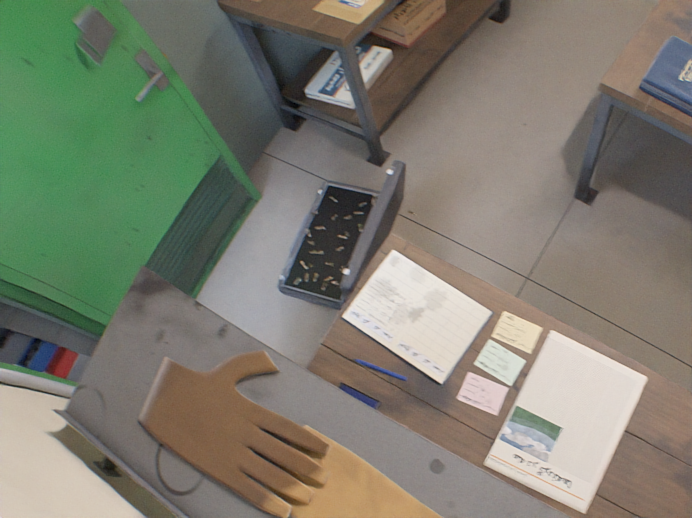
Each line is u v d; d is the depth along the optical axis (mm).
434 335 1368
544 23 2629
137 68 1286
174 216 1807
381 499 545
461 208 2388
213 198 2211
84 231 1401
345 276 1917
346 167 2389
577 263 2381
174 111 1507
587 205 2434
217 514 532
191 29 1530
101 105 1246
